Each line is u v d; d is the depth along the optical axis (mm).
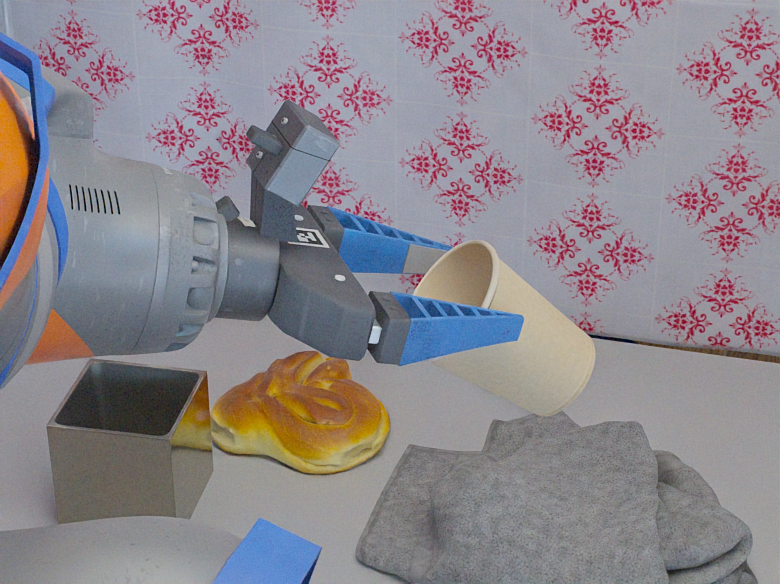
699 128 1571
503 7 1567
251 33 1649
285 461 1511
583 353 1057
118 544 498
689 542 1327
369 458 1520
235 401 1531
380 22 1611
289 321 960
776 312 1643
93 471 1407
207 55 1680
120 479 1406
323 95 1657
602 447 1438
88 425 1469
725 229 1614
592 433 1459
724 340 1670
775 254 1615
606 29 1547
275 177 947
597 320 1691
